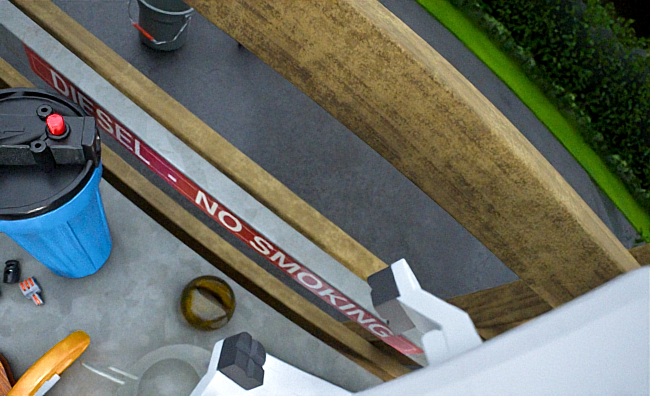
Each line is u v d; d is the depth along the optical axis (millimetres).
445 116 227
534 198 236
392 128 255
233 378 116
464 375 59
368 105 250
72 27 383
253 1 228
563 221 237
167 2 1558
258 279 658
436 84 213
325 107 270
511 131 232
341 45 225
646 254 315
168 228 669
